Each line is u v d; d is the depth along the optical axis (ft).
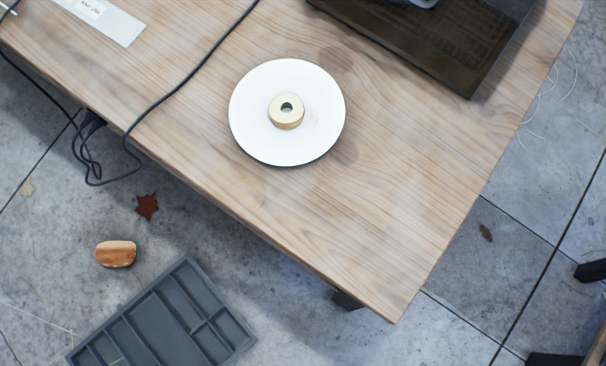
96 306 5.332
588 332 5.173
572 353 5.122
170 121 2.893
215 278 5.398
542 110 5.843
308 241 2.706
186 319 5.286
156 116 2.903
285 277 5.392
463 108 2.888
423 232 2.708
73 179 5.705
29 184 5.687
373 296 2.627
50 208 5.620
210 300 5.335
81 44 3.043
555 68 5.989
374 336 5.221
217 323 5.272
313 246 2.699
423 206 2.745
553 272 5.356
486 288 5.326
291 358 5.177
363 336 5.223
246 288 5.367
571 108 5.848
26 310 5.321
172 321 5.282
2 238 5.536
